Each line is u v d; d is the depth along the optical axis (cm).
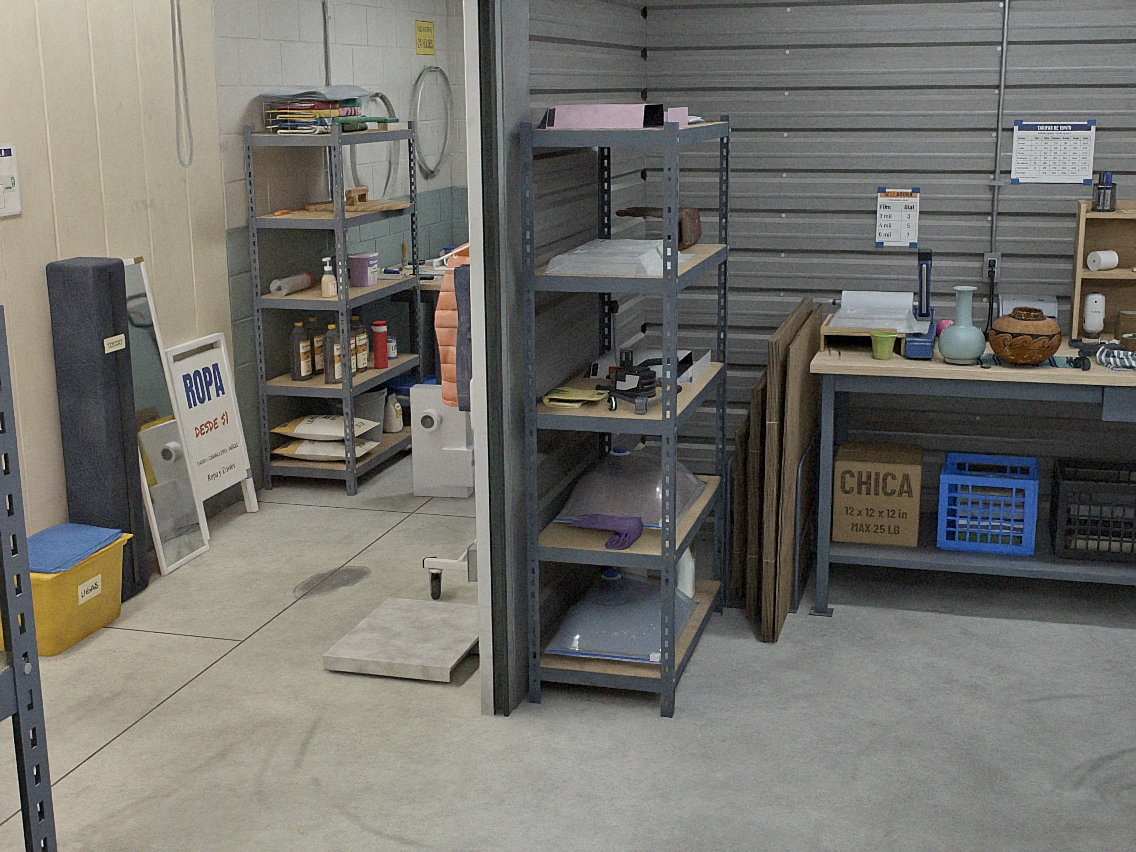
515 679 430.4
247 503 634.9
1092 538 497.1
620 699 438.7
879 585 536.4
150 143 567.9
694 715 427.1
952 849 351.1
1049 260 533.5
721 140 473.4
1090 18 510.0
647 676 425.5
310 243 709.7
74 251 523.4
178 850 353.9
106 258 509.2
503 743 410.0
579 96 472.5
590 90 481.1
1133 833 357.8
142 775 392.9
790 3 536.4
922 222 541.7
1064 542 499.4
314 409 723.9
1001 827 361.2
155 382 562.9
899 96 534.5
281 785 386.5
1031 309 479.4
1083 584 535.4
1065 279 531.7
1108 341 512.0
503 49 389.1
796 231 554.0
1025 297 524.6
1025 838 355.9
